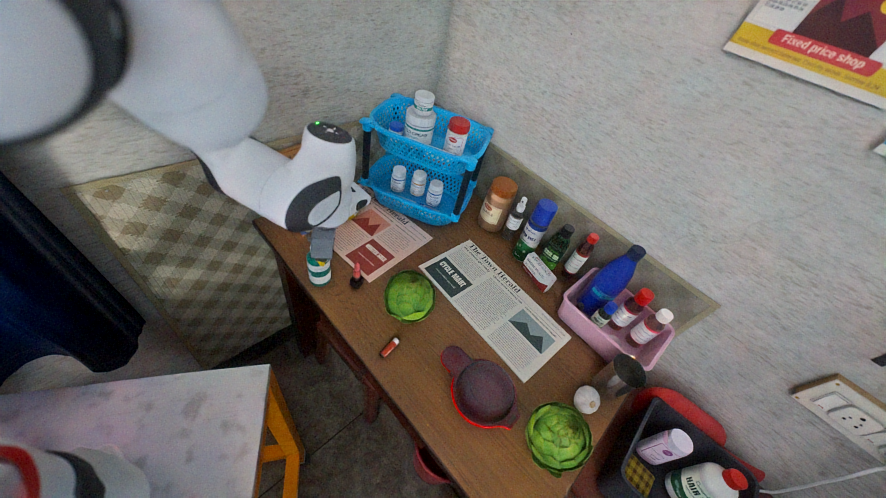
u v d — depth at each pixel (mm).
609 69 740
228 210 872
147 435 545
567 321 868
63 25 144
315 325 1346
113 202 690
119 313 765
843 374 684
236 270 1016
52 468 371
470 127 964
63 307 626
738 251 714
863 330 636
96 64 161
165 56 230
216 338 1146
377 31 845
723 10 588
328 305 780
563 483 639
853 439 693
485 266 951
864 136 542
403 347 751
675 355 912
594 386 771
